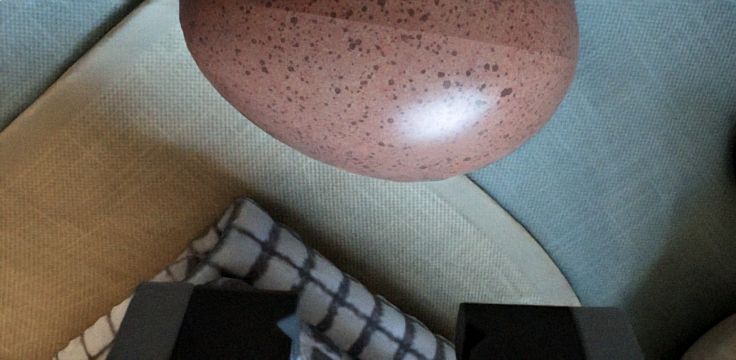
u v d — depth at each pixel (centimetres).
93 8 22.3
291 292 9.1
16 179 24.1
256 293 8.9
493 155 19.1
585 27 23.5
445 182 25.2
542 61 18.1
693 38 23.9
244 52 17.6
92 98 23.2
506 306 9.0
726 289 28.1
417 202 25.5
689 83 24.6
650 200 26.3
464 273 26.8
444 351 25.4
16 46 22.6
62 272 25.7
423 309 27.4
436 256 26.4
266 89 17.8
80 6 22.2
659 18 23.6
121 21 22.3
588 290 27.6
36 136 23.6
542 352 8.3
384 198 25.3
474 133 18.1
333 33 17.0
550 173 25.6
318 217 25.5
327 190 25.1
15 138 23.6
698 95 24.7
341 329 23.7
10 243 25.1
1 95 23.2
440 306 27.4
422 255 26.4
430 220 25.8
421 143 18.1
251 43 17.5
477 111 17.8
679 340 28.9
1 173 24.0
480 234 26.2
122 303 24.9
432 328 27.8
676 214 26.6
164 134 23.9
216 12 17.7
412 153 18.3
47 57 22.8
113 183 24.5
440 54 17.1
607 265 27.3
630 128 25.1
